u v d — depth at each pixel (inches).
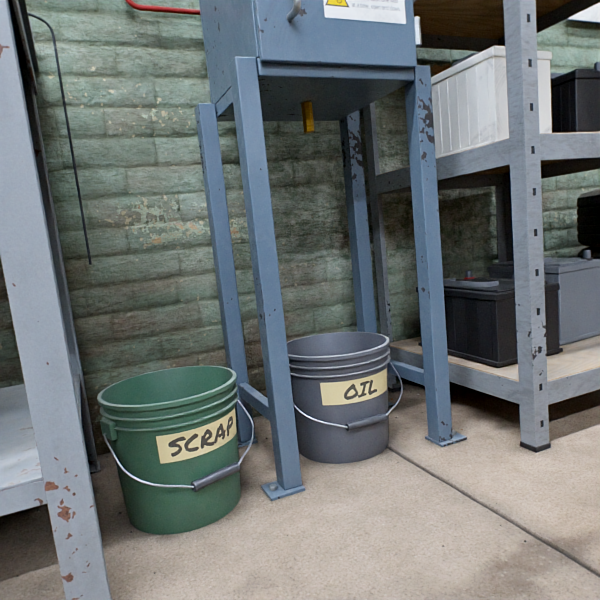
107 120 46.45
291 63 34.76
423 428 47.48
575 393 41.73
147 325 49.58
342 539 31.60
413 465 40.37
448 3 49.97
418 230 41.57
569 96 45.98
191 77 49.18
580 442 41.38
